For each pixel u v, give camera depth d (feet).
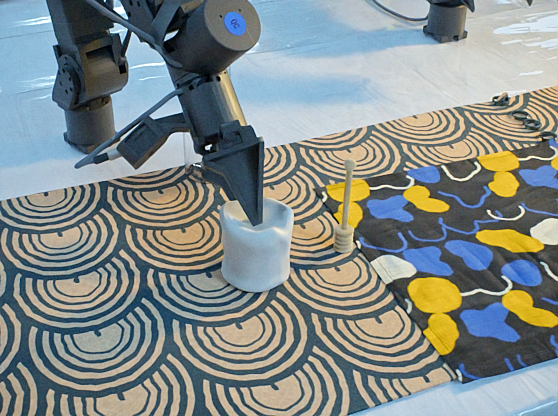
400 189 3.250
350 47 4.427
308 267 2.847
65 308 2.664
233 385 2.393
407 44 4.467
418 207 3.148
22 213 3.103
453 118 3.748
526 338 2.558
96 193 3.219
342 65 4.239
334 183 3.291
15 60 4.260
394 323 2.616
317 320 2.625
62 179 3.324
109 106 3.447
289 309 2.668
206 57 2.604
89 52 3.266
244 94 3.959
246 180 2.653
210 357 2.486
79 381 2.402
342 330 2.588
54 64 4.223
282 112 3.811
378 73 4.163
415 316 2.638
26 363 2.460
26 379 2.407
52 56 4.304
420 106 3.870
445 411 2.335
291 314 2.648
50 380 2.404
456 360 2.474
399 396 2.363
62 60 3.284
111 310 2.657
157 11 2.692
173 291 2.737
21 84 4.030
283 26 4.663
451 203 3.172
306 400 2.348
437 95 3.966
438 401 2.365
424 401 2.365
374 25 4.685
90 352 2.500
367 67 4.221
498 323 2.613
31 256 2.887
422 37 4.547
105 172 3.370
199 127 2.715
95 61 3.250
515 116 3.730
